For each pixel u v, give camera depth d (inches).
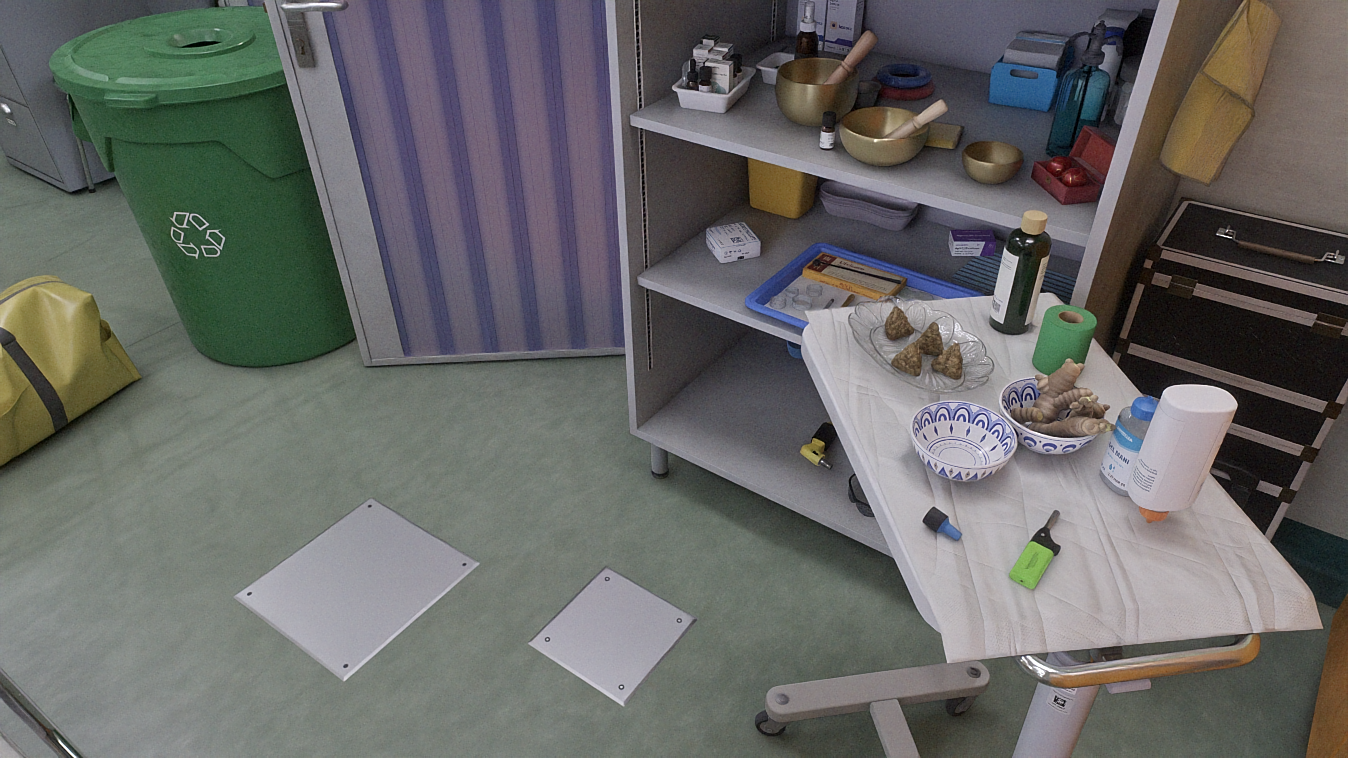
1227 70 54.80
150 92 87.10
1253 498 70.59
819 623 78.61
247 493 92.32
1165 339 68.40
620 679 74.36
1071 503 40.39
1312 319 62.05
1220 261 63.92
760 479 83.27
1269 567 37.45
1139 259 70.47
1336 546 81.01
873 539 77.33
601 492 91.60
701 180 83.11
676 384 92.48
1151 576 37.13
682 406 91.80
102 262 129.39
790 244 83.81
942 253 82.07
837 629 78.10
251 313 104.14
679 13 72.10
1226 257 64.42
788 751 69.39
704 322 92.83
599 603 80.46
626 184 74.03
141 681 75.32
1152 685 73.67
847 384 47.34
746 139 67.13
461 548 85.98
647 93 72.22
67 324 98.01
